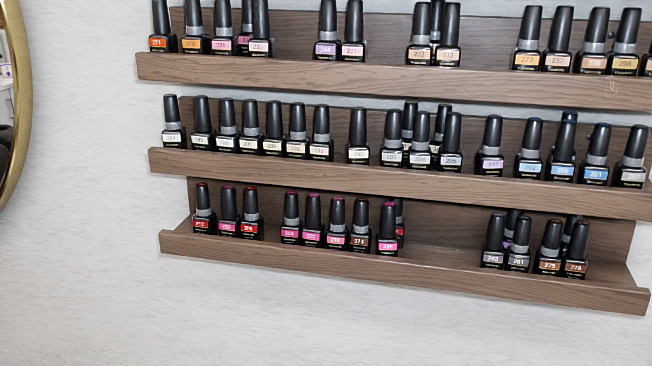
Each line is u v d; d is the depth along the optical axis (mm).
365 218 653
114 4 694
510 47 599
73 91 757
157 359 925
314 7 641
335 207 650
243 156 629
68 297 915
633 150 552
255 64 579
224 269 819
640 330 708
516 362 769
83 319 927
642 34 566
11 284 933
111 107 754
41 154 812
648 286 682
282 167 619
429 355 797
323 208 728
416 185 591
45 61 749
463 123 643
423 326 780
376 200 706
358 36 570
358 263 646
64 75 751
